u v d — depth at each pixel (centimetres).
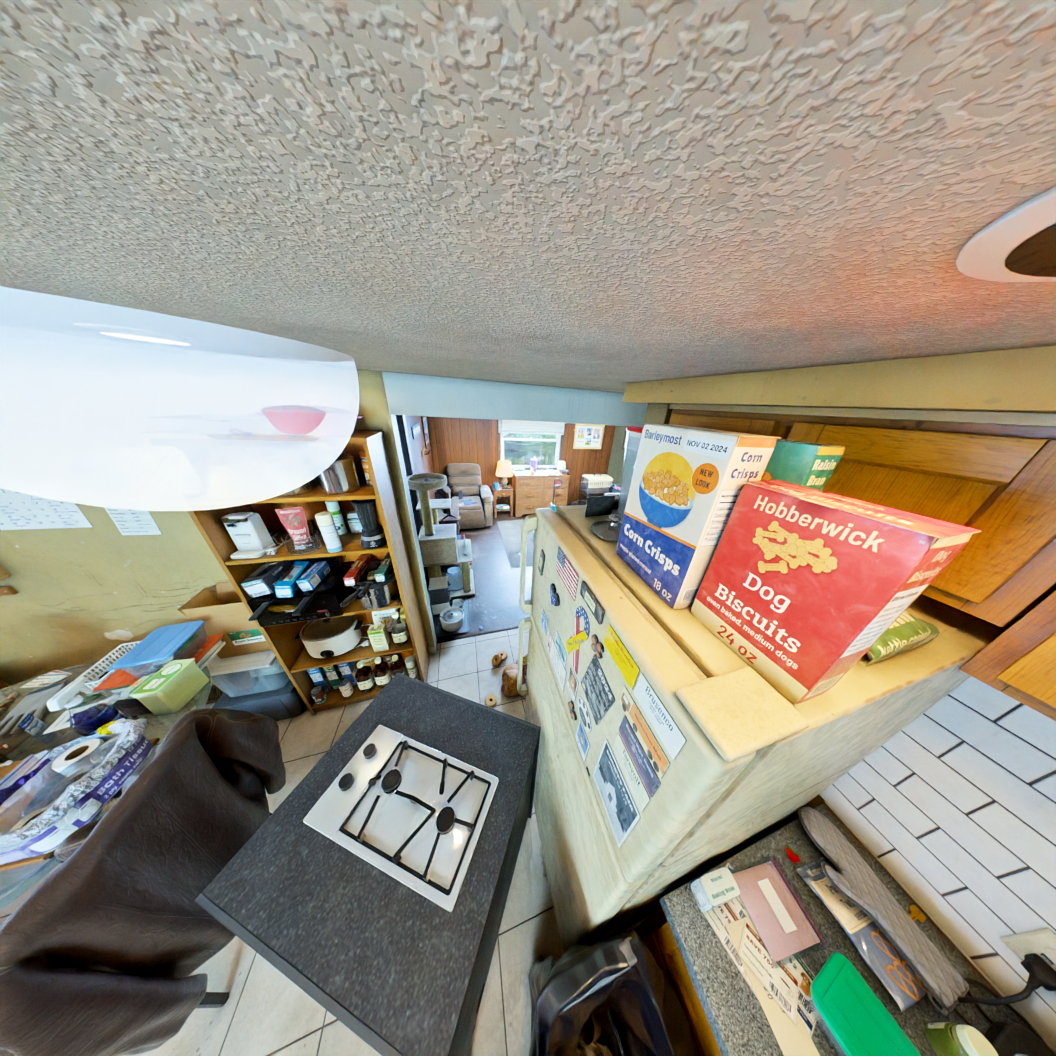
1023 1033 50.3
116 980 60.8
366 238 18.6
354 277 25.0
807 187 12.2
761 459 34.4
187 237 20.0
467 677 207.1
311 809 75.3
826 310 25.2
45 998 51.8
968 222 13.5
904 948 57.1
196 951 76.1
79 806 77.7
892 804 69.1
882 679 35.1
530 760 89.8
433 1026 50.9
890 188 11.9
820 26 7.2
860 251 16.4
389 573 160.2
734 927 61.4
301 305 34.7
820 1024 52.2
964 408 35.8
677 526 42.3
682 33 7.5
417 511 280.9
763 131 9.9
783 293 22.4
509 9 7.3
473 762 88.3
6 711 149.7
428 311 33.6
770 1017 52.4
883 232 14.6
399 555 152.7
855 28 7.2
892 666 37.1
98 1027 57.5
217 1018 90.6
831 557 26.6
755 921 62.0
